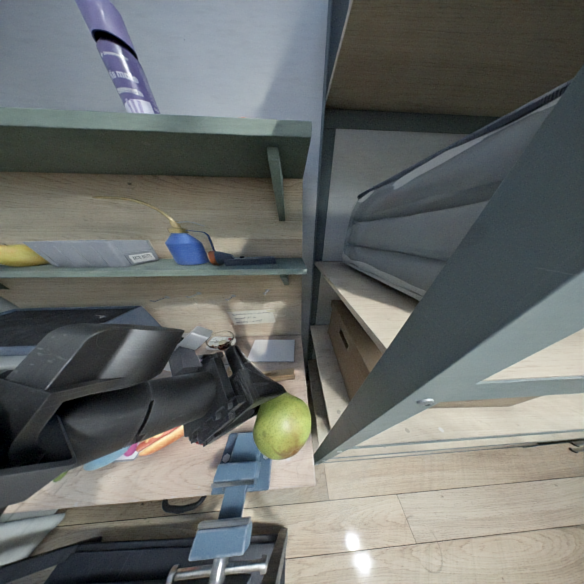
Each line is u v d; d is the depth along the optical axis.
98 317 0.499
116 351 0.102
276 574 0.330
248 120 0.193
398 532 0.616
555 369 0.105
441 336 0.072
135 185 0.352
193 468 0.328
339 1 0.234
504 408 0.388
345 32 0.187
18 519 0.558
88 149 0.237
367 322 0.160
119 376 0.101
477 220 0.057
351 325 0.414
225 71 0.280
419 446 0.569
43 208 0.370
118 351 0.102
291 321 0.694
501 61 0.218
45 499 0.290
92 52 0.260
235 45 0.264
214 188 0.364
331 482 0.740
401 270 0.205
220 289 0.556
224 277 0.524
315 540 0.600
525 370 0.104
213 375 0.170
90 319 0.487
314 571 0.545
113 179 0.343
